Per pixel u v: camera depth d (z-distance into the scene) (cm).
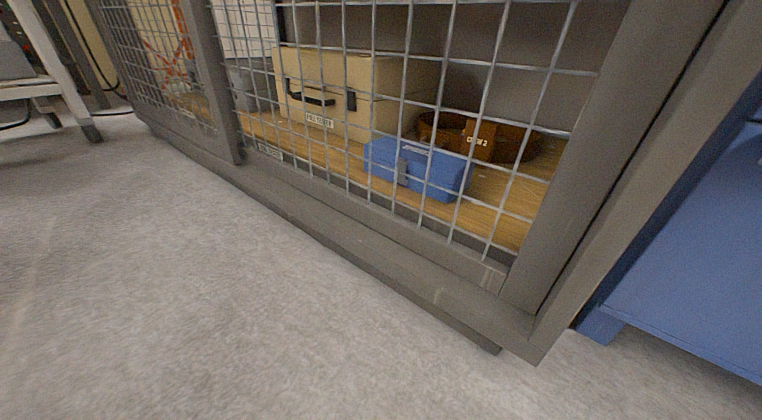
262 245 56.7
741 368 29.7
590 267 23.5
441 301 37.6
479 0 24.6
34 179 75.7
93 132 96.1
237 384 34.7
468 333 40.5
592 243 22.6
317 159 60.9
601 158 23.0
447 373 36.8
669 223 28.5
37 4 135.3
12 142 96.9
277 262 52.8
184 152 93.8
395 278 42.2
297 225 61.7
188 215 64.5
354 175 55.0
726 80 15.0
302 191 57.6
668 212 29.3
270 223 63.1
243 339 39.6
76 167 82.8
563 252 28.2
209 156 72.4
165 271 49.8
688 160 17.2
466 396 34.5
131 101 102.9
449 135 64.3
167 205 67.6
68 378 34.5
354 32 111.4
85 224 60.2
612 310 35.7
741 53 14.4
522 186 53.8
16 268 49.0
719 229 26.3
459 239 44.5
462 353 39.2
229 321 41.9
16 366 35.4
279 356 37.8
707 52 15.6
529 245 30.2
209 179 79.7
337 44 119.4
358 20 108.0
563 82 75.8
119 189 73.1
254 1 43.1
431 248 40.0
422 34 94.6
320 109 74.6
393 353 38.8
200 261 52.2
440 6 87.4
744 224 25.2
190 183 77.3
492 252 41.5
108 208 65.6
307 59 69.9
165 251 54.1
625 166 23.4
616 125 21.5
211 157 71.8
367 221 47.0
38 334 39.1
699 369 38.6
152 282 47.6
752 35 13.9
